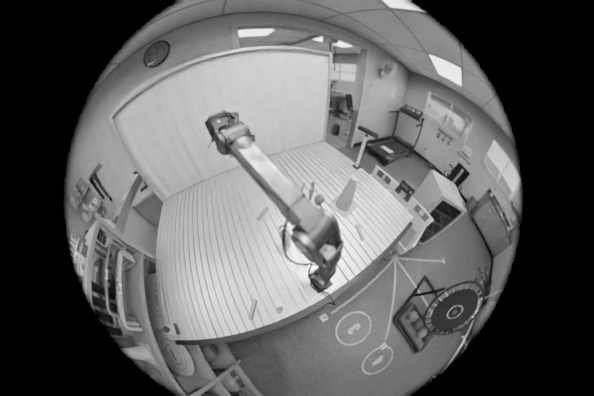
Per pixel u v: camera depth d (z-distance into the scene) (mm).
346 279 526
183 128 634
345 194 680
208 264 568
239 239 676
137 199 763
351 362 522
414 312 640
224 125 273
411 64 1092
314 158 1132
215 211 784
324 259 261
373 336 683
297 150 1213
